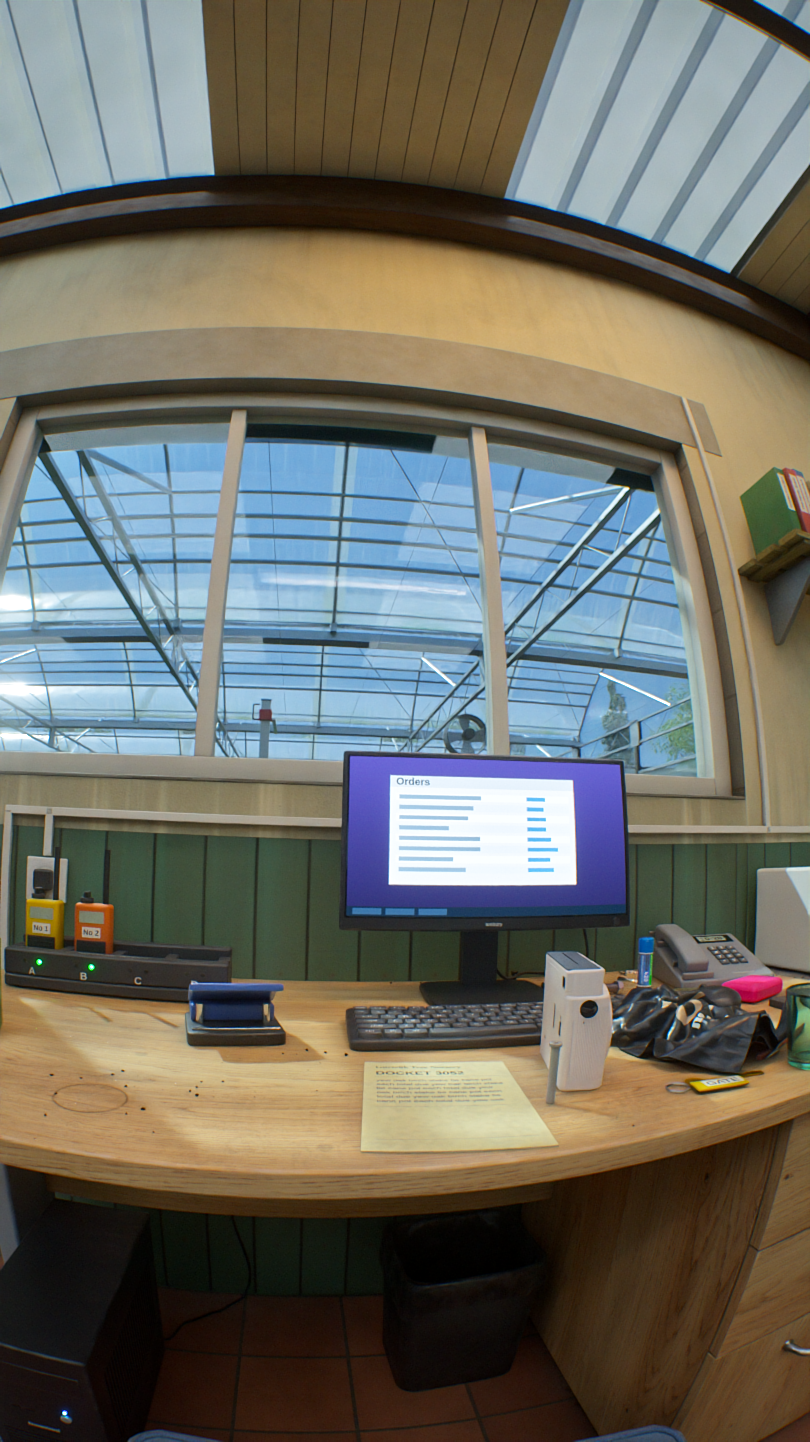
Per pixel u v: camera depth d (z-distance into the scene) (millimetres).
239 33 658
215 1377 663
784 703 1187
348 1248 965
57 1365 389
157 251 1287
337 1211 828
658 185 1072
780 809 1147
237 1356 729
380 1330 823
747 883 1119
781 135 637
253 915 1051
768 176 833
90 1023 657
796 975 906
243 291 1266
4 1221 660
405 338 1261
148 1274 699
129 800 1065
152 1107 433
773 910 1015
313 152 1161
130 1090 464
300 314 1259
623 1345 504
